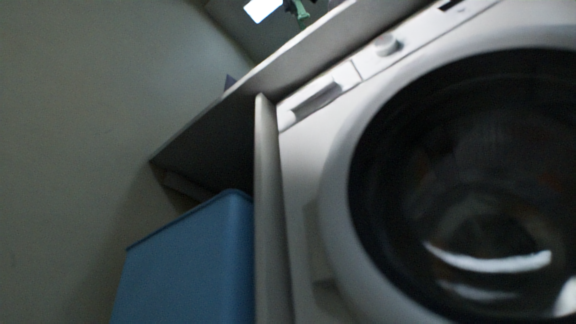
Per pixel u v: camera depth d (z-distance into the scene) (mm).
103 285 514
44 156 523
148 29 1072
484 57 308
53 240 471
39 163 508
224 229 379
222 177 872
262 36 1943
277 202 455
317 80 582
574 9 291
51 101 587
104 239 563
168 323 344
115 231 595
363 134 363
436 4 471
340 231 295
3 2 561
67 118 608
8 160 457
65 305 437
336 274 274
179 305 350
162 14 1223
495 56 299
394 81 368
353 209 314
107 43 833
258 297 321
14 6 584
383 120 368
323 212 325
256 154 498
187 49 1282
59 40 671
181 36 1288
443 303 215
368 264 260
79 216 537
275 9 1734
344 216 307
